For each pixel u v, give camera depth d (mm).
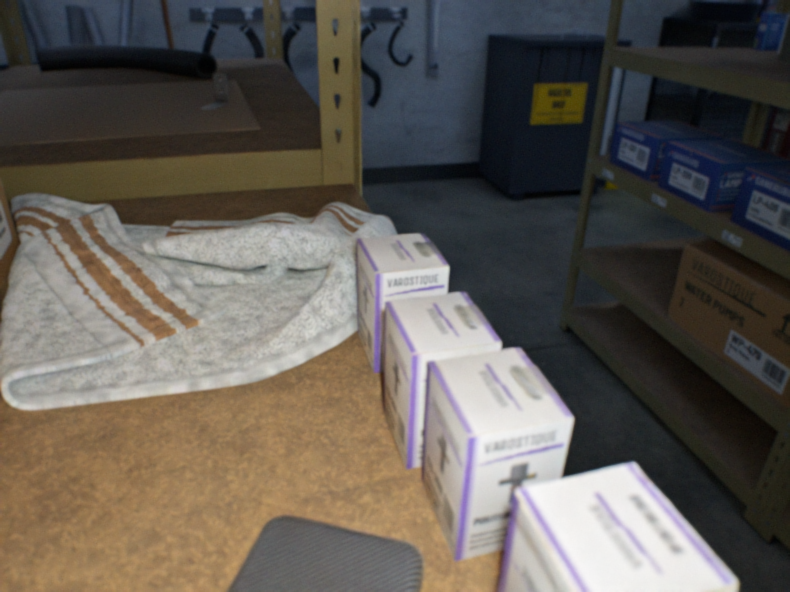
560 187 3314
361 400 345
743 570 1232
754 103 1890
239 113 863
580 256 1928
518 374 251
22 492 278
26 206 547
